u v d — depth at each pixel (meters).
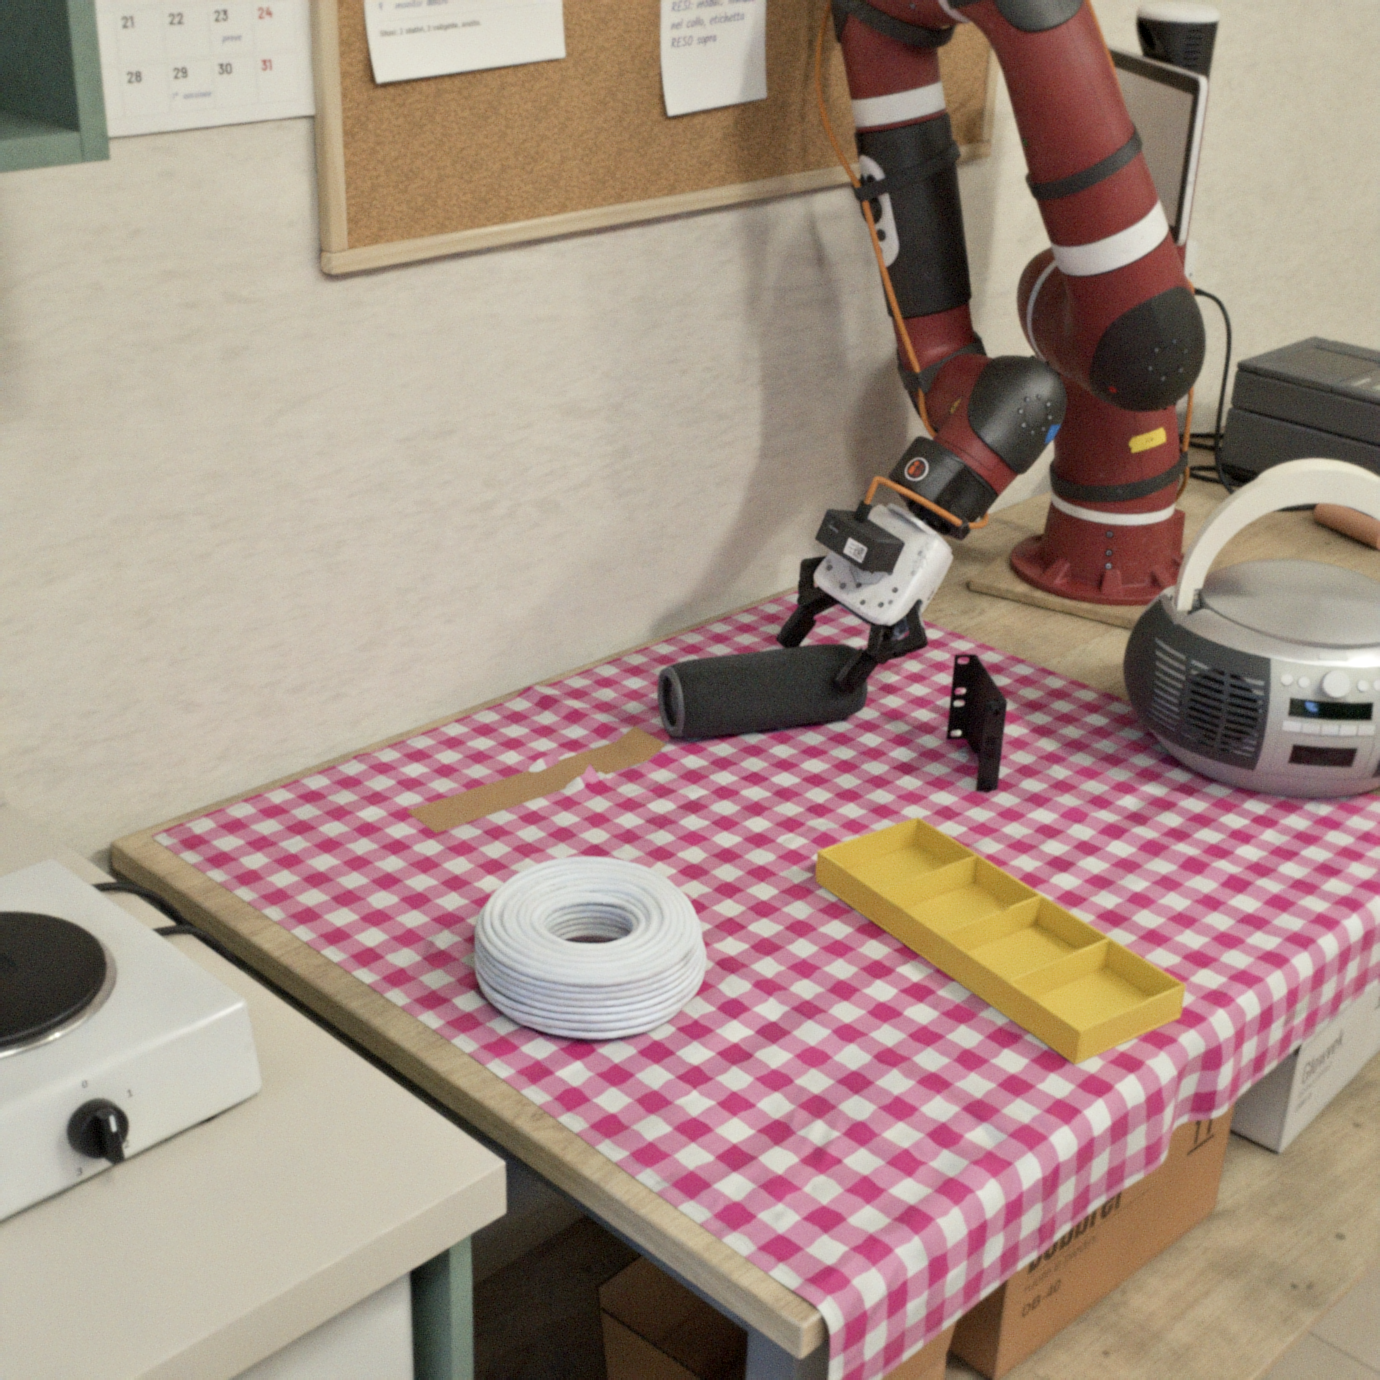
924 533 1.845
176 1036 1.193
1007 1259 1.325
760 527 2.167
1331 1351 2.339
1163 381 1.902
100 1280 1.105
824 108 1.907
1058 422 1.864
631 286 1.906
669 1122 1.342
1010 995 1.456
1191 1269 2.165
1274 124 2.670
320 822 1.697
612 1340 1.780
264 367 1.634
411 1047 1.410
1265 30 2.576
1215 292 2.705
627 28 1.780
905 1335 1.251
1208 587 1.817
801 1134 1.335
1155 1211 2.134
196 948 1.408
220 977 1.376
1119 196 1.802
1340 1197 2.283
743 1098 1.368
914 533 1.848
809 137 2.000
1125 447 2.127
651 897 1.497
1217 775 1.804
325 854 1.648
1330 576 1.791
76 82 1.140
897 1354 1.251
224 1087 1.223
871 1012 1.467
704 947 1.495
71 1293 1.095
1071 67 1.748
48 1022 1.179
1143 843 1.708
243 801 1.726
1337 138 2.807
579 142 1.783
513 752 1.826
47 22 1.142
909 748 1.860
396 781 1.765
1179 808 1.771
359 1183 1.185
